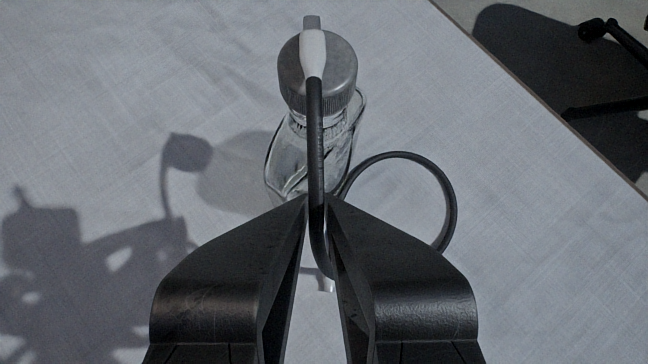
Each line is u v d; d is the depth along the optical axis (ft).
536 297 0.973
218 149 1.064
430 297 0.235
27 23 1.166
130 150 1.055
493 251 1.004
